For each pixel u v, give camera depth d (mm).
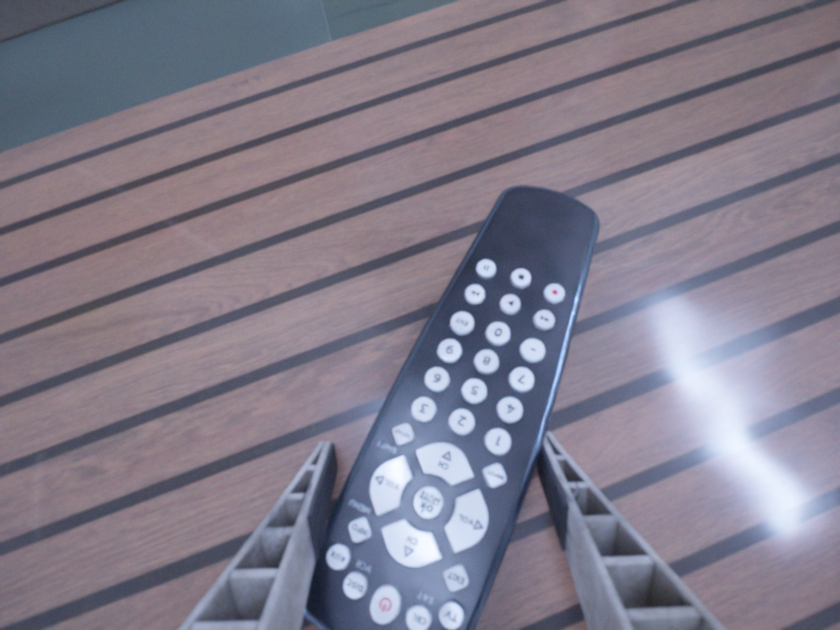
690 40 245
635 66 241
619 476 170
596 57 244
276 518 134
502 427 158
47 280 216
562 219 185
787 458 169
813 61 235
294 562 120
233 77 256
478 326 171
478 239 184
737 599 154
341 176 227
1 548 174
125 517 176
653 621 96
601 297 196
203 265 214
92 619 164
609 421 178
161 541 172
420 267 206
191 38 360
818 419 173
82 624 164
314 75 252
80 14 302
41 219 229
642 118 228
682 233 204
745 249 200
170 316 205
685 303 193
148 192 231
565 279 176
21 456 187
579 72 241
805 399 176
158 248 219
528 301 173
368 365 192
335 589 143
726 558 159
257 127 241
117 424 189
